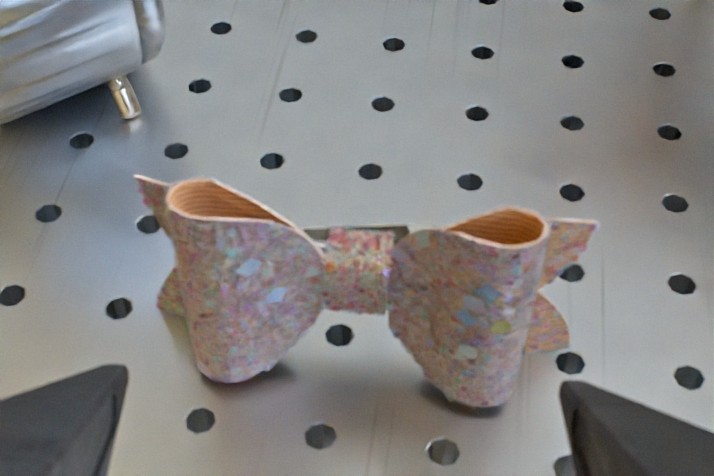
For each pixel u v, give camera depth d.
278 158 0.265
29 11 0.215
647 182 0.257
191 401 0.215
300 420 0.212
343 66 0.286
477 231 0.188
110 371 0.166
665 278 0.237
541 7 0.303
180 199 0.187
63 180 0.257
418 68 0.285
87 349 0.224
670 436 0.144
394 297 0.203
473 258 0.177
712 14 0.301
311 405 0.215
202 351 0.209
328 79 0.282
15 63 0.223
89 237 0.245
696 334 0.227
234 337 0.204
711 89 0.279
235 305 0.196
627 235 0.245
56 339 0.226
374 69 0.285
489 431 0.211
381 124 0.270
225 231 0.180
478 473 0.205
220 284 0.191
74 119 0.272
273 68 0.285
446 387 0.210
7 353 0.223
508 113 0.273
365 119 0.272
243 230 0.182
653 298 0.233
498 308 0.185
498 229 0.187
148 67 0.285
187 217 0.177
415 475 0.204
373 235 0.202
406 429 0.211
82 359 0.222
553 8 0.303
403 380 0.219
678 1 0.305
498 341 0.193
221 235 0.180
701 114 0.273
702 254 0.241
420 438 0.210
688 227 0.247
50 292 0.234
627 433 0.144
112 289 0.235
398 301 0.204
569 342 0.222
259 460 0.206
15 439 0.131
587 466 0.156
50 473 0.122
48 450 0.127
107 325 0.228
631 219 0.249
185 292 0.199
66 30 0.222
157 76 0.283
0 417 0.140
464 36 0.294
